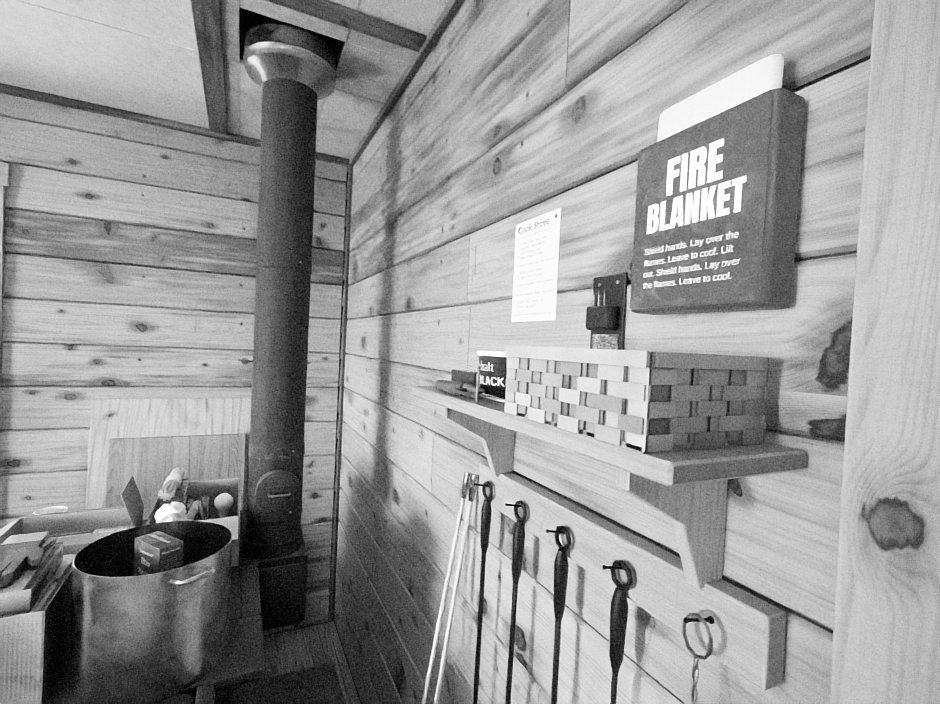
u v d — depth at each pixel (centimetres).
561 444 51.1
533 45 94.0
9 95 188.1
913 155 38.7
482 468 100.5
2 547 98.3
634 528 66.3
